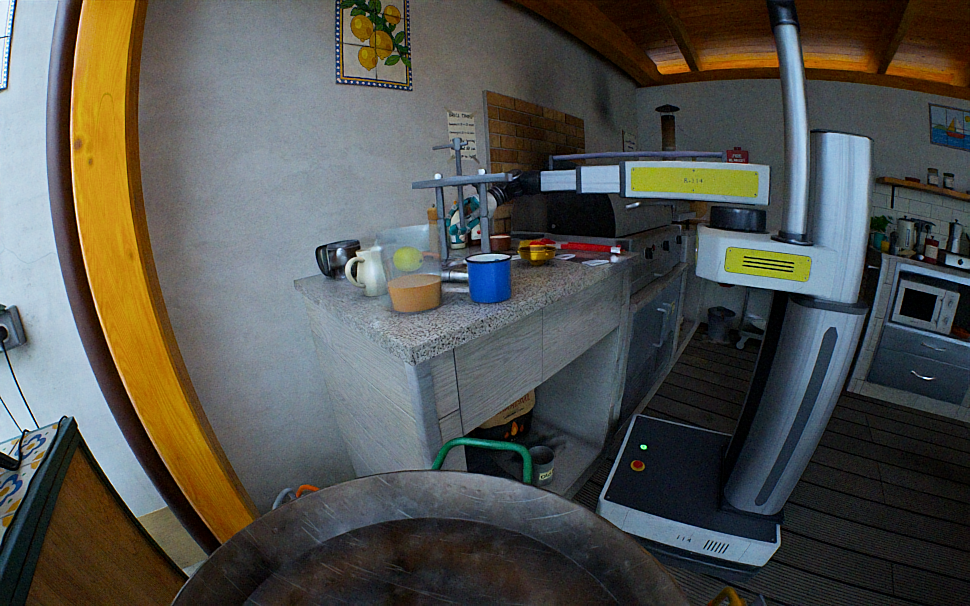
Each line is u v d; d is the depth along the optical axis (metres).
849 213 0.415
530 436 1.360
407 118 1.091
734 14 1.406
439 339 0.479
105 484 0.359
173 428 0.557
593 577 0.224
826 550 0.590
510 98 1.386
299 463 1.024
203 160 0.670
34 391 0.365
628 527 0.800
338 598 0.207
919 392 0.908
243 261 0.812
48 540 0.139
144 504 0.611
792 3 0.303
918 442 0.741
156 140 0.560
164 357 0.537
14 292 0.315
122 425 0.483
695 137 2.219
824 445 1.033
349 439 1.040
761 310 2.183
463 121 1.267
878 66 0.974
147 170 0.563
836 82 1.256
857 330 0.439
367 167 1.032
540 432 1.380
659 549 0.759
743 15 1.377
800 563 0.601
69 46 0.232
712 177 0.628
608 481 0.905
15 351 0.321
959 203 0.756
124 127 0.384
